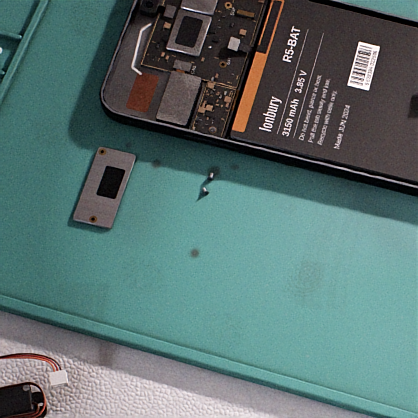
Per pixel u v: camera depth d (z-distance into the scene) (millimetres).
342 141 444
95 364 408
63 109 444
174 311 416
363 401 407
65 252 421
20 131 438
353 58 459
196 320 415
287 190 440
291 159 438
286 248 430
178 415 404
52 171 433
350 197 442
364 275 429
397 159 443
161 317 415
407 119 451
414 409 411
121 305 415
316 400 410
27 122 440
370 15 471
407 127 450
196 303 418
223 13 464
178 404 405
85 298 414
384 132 447
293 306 422
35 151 435
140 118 437
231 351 412
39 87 446
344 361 415
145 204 431
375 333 421
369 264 431
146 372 409
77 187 431
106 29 460
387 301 426
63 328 411
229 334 415
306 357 414
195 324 415
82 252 421
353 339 419
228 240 429
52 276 416
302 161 438
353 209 440
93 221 425
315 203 439
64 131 440
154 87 449
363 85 455
